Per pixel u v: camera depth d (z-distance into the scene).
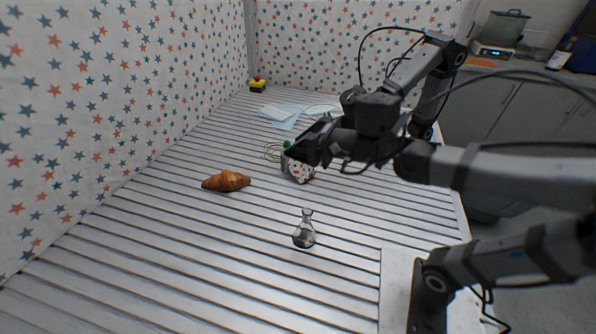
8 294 0.518
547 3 1.851
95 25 0.595
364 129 0.428
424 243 0.675
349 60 1.259
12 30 0.462
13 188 0.515
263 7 1.219
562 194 0.280
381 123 0.408
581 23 1.764
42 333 0.480
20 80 0.488
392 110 0.394
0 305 0.502
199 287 0.551
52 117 0.553
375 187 0.834
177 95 0.912
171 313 0.509
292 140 1.021
